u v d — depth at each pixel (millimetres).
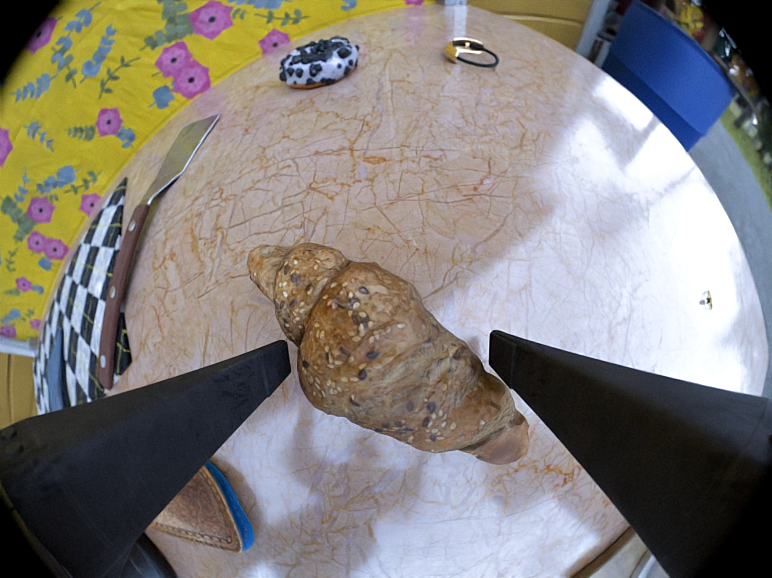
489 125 149
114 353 135
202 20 135
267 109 185
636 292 107
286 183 154
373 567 87
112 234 178
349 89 177
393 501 100
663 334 97
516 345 75
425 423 75
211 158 178
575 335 109
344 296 82
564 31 394
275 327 130
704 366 79
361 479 105
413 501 99
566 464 91
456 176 140
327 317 80
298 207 147
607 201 124
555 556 71
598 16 286
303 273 93
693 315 92
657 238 112
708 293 91
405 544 91
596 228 121
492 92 160
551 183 132
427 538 91
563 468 91
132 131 197
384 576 85
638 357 98
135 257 164
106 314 140
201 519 91
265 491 106
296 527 99
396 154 149
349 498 102
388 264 131
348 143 157
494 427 77
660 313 100
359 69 186
